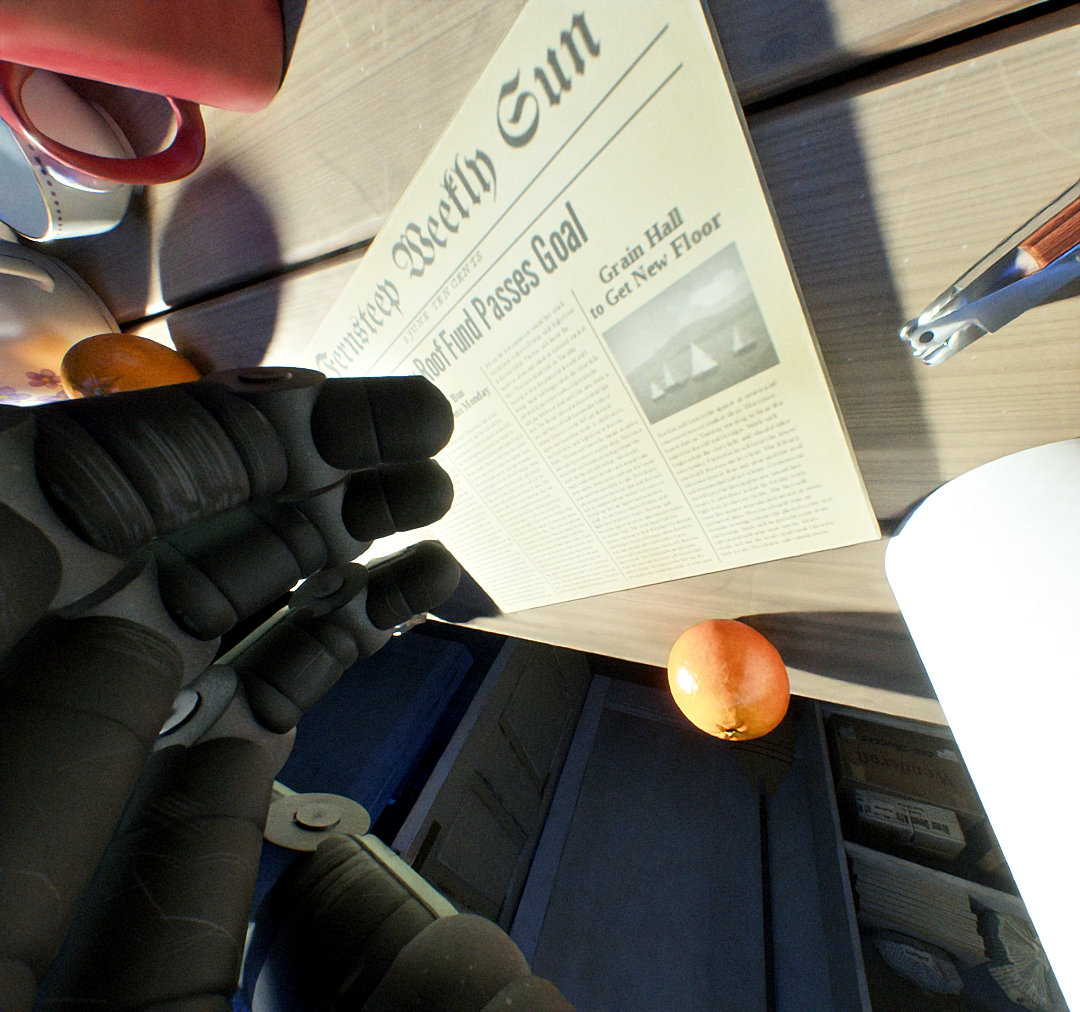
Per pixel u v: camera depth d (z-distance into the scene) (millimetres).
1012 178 120
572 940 1200
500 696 1111
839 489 187
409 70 157
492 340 206
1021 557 133
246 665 57
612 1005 1081
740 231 144
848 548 214
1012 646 123
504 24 140
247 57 159
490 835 1115
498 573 334
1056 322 135
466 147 159
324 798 66
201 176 219
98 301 316
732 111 127
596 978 1127
